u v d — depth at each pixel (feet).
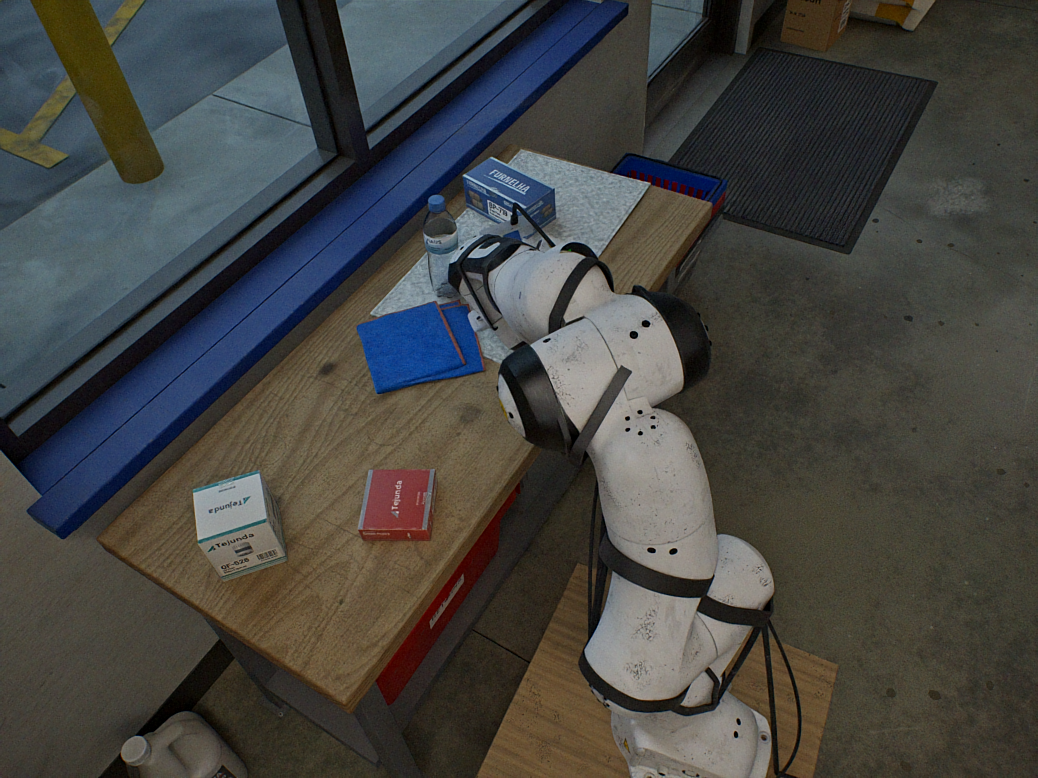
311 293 5.015
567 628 4.287
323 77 5.294
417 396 4.651
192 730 5.082
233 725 5.808
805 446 7.043
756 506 6.688
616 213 5.598
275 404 4.681
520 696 4.072
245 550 3.841
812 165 9.624
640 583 2.699
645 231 5.471
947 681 5.691
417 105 6.106
